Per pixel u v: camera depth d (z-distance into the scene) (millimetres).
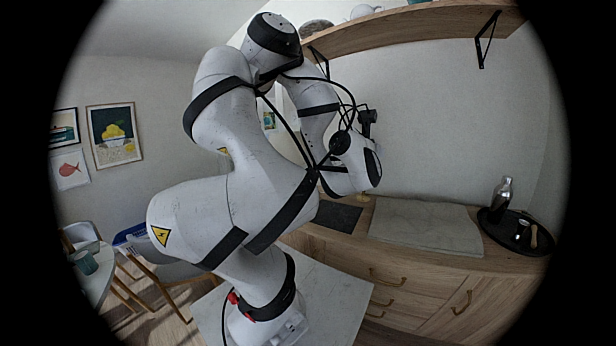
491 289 162
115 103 789
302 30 585
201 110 138
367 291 278
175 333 361
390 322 408
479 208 432
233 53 175
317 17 700
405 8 299
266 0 838
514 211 288
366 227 518
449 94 462
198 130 142
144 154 1195
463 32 300
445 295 258
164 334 321
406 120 618
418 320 323
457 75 413
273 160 169
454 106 463
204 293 724
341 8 602
